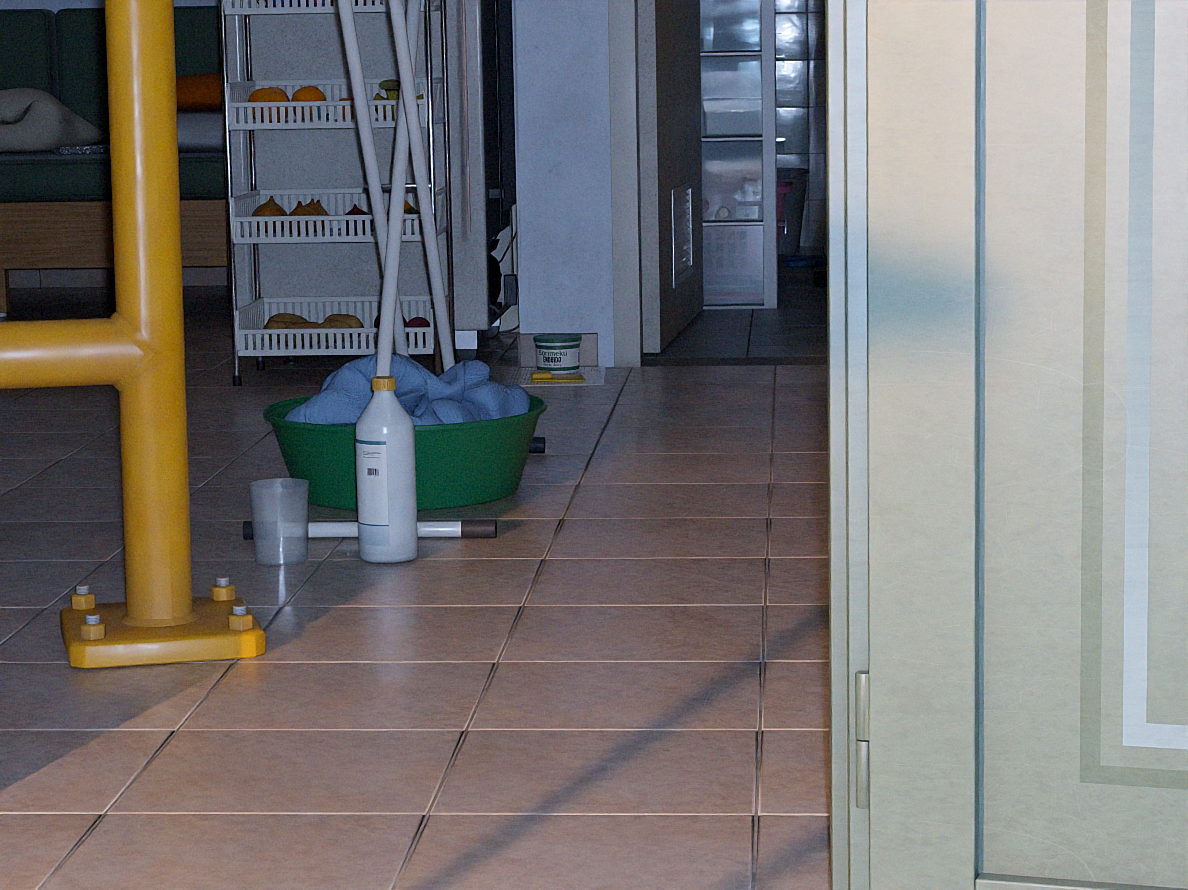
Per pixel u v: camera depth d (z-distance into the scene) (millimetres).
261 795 2641
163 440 3232
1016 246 1839
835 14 1937
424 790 2647
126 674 3151
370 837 2496
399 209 4244
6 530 4085
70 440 4982
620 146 5824
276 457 4736
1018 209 1834
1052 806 1889
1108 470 1836
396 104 5582
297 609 3487
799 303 7160
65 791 2668
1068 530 1857
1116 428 1830
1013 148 1829
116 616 3314
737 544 3866
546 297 5893
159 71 3170
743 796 2606
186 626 3255
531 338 5903
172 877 2389
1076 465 1848
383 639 3307
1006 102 1826
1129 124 1797
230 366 6042
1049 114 1818
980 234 1845
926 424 1860
